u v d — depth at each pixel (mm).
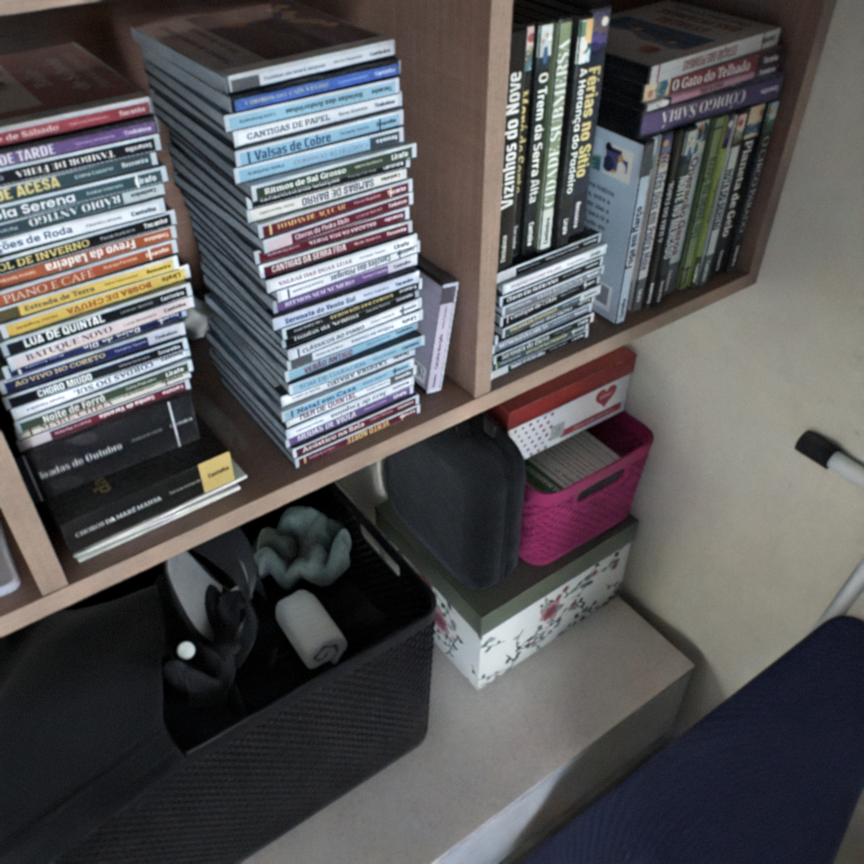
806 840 899
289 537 1085
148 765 816
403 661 1003
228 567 925
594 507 1167
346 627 1074
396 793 1120
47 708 818
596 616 1341
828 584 1031
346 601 1097
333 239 596
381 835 1077
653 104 712
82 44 715
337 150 552
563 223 723
